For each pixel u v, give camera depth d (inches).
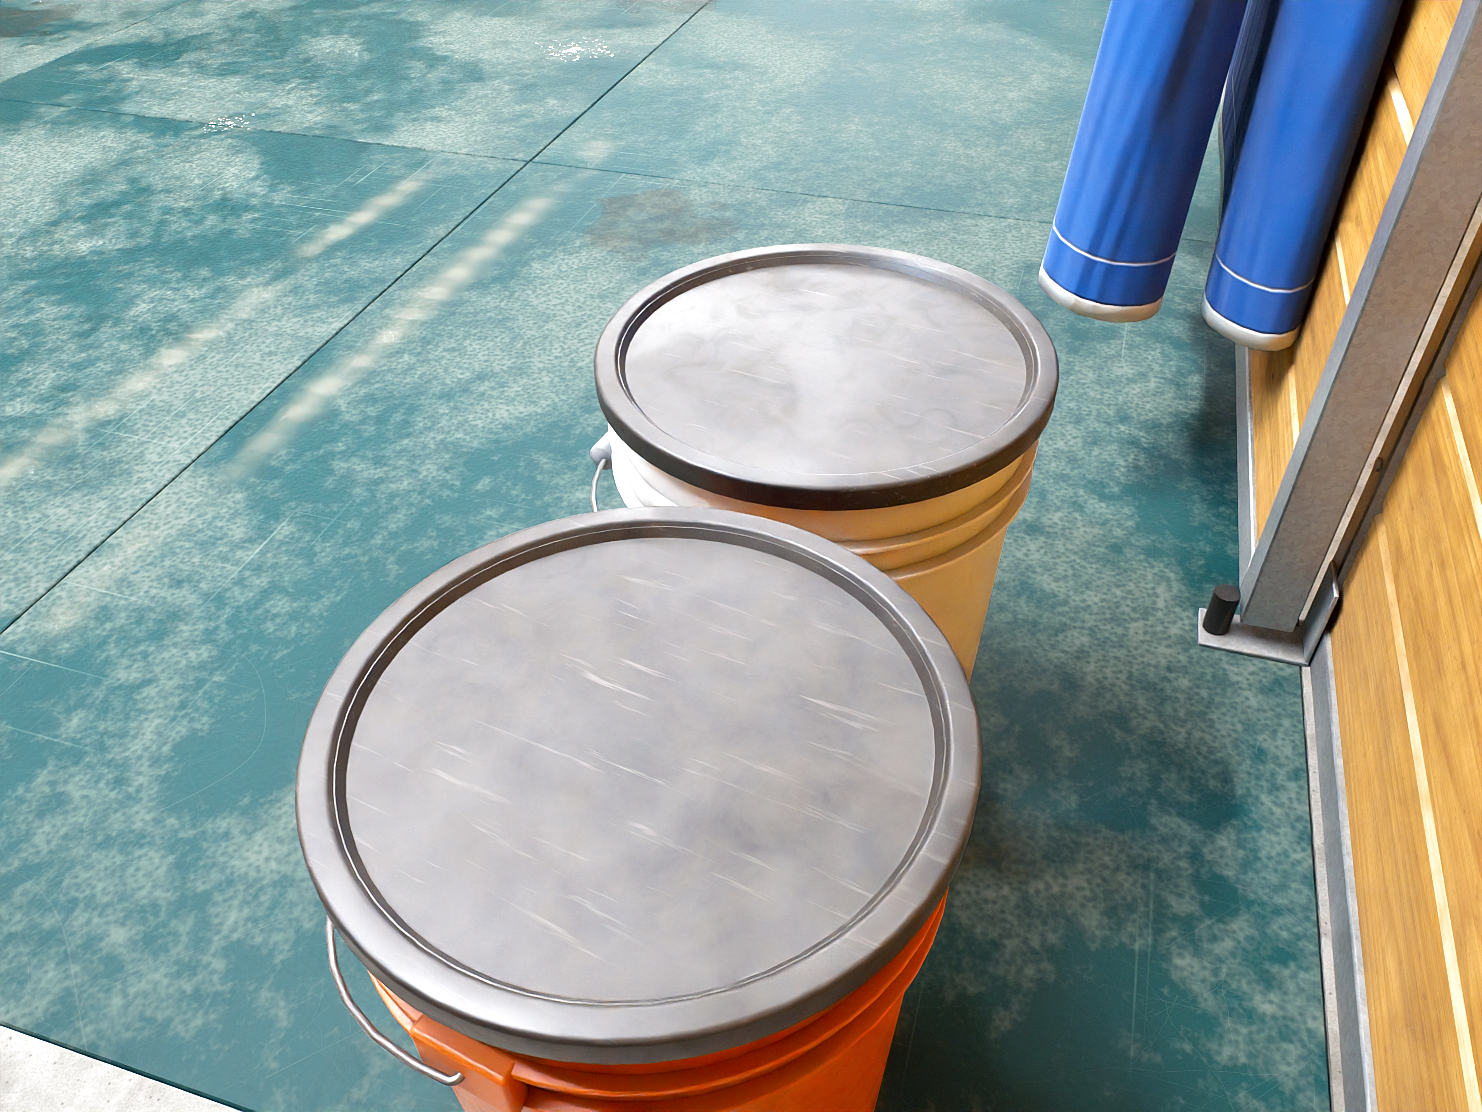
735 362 30.43
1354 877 32.91
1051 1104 29.76
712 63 90.93
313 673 41.64
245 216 70.82
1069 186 41.69
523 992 16.94
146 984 32.61
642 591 23.75
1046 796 37.10
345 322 60.81
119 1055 31.07
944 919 33.82
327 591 44.94
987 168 74.81
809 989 16.80
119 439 52.96
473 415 54.03
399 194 72.97
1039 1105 29.75
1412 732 30.81
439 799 19.84
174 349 58.95
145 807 37.25
